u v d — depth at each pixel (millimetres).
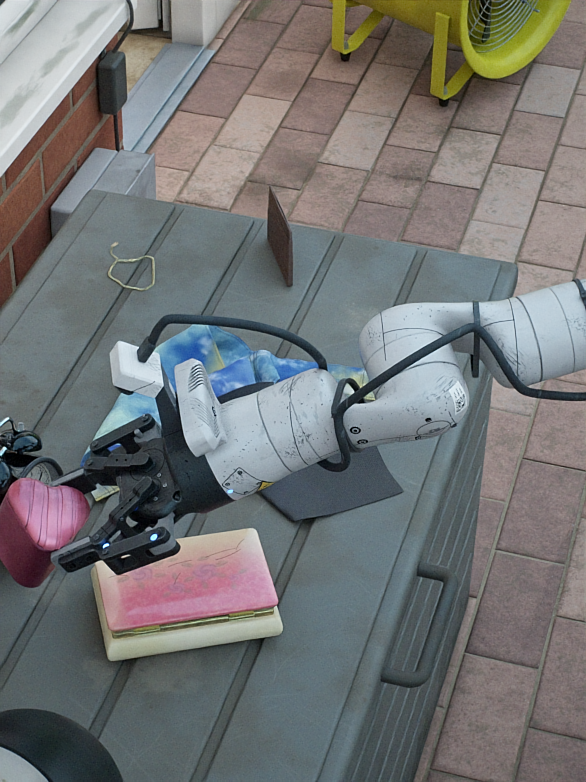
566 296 1354
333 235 2079
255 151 3302
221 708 1514
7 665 1552
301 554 1658
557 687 2275
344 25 3495
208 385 1381
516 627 2357
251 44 3625
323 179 3223
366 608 1605
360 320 1947
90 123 2479
